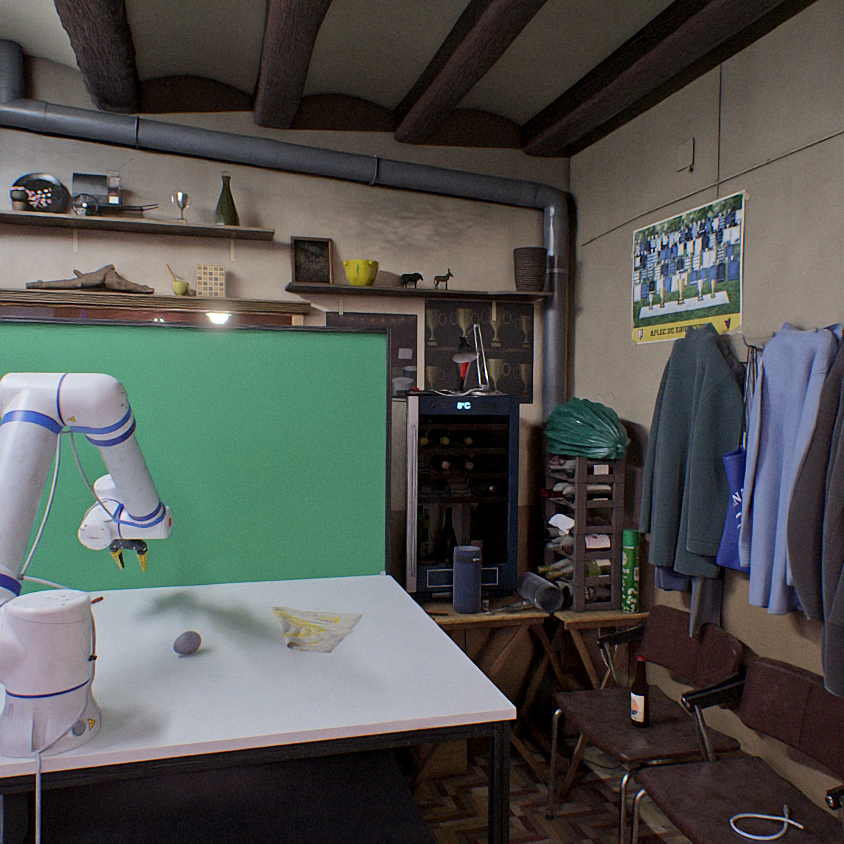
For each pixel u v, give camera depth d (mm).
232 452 2818
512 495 3158
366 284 3415
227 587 2771
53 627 1509
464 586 3011
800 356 2205
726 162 2690
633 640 3265
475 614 3013
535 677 3526
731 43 2670
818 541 2070
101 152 3235
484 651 3779
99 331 2689
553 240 3683
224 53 3069
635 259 3244
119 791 2615
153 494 2226
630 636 2953
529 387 3801
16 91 3040
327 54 3051
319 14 2384
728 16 2379
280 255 3449
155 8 2716
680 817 2066
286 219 3452
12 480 1719
